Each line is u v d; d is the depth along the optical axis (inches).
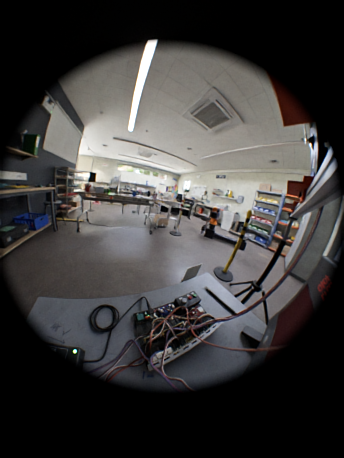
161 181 286.89
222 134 69.25
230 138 70.50
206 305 8.65
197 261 51.30
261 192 97.44
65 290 17.16
